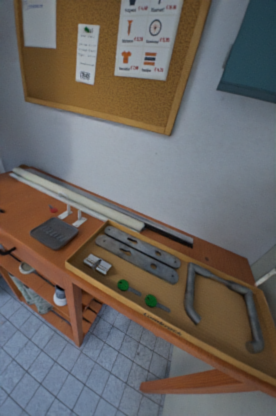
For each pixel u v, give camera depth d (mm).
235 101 299
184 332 227
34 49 416
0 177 550
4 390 611
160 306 270
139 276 319
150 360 822
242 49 214
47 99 483
